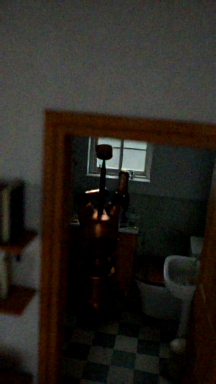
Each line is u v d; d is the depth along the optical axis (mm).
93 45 1376
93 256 3353
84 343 3227
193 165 3832
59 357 1842
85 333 3359
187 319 2957
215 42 1303
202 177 3849
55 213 1573
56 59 1413
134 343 3274
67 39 1386
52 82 1439
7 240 1480
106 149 3207
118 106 1421
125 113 1423
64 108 1458
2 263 1556
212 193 2329
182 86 1362
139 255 4189
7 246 1449
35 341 1783
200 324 2267
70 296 3598
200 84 1349
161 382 2851
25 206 1600
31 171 1553
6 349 1827
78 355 3076
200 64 1331
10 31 1414
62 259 1669
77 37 1378
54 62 1417
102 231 3268
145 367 2997
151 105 1399
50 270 1650
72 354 3082
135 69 1374
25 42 1416
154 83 1376
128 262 3841
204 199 3907
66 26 1375
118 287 3939
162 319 3641
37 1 1368
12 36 1418
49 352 1773
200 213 3941
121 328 3468
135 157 4076
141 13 1319
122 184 3507
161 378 2891
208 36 1302
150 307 3633
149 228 4083
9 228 1464
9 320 1776
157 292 3512
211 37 1301
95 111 1441
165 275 2843
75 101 1443
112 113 1432
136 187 3998
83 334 3344
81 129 1458
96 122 1429
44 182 1532
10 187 1469
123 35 1349
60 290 1701
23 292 1662
